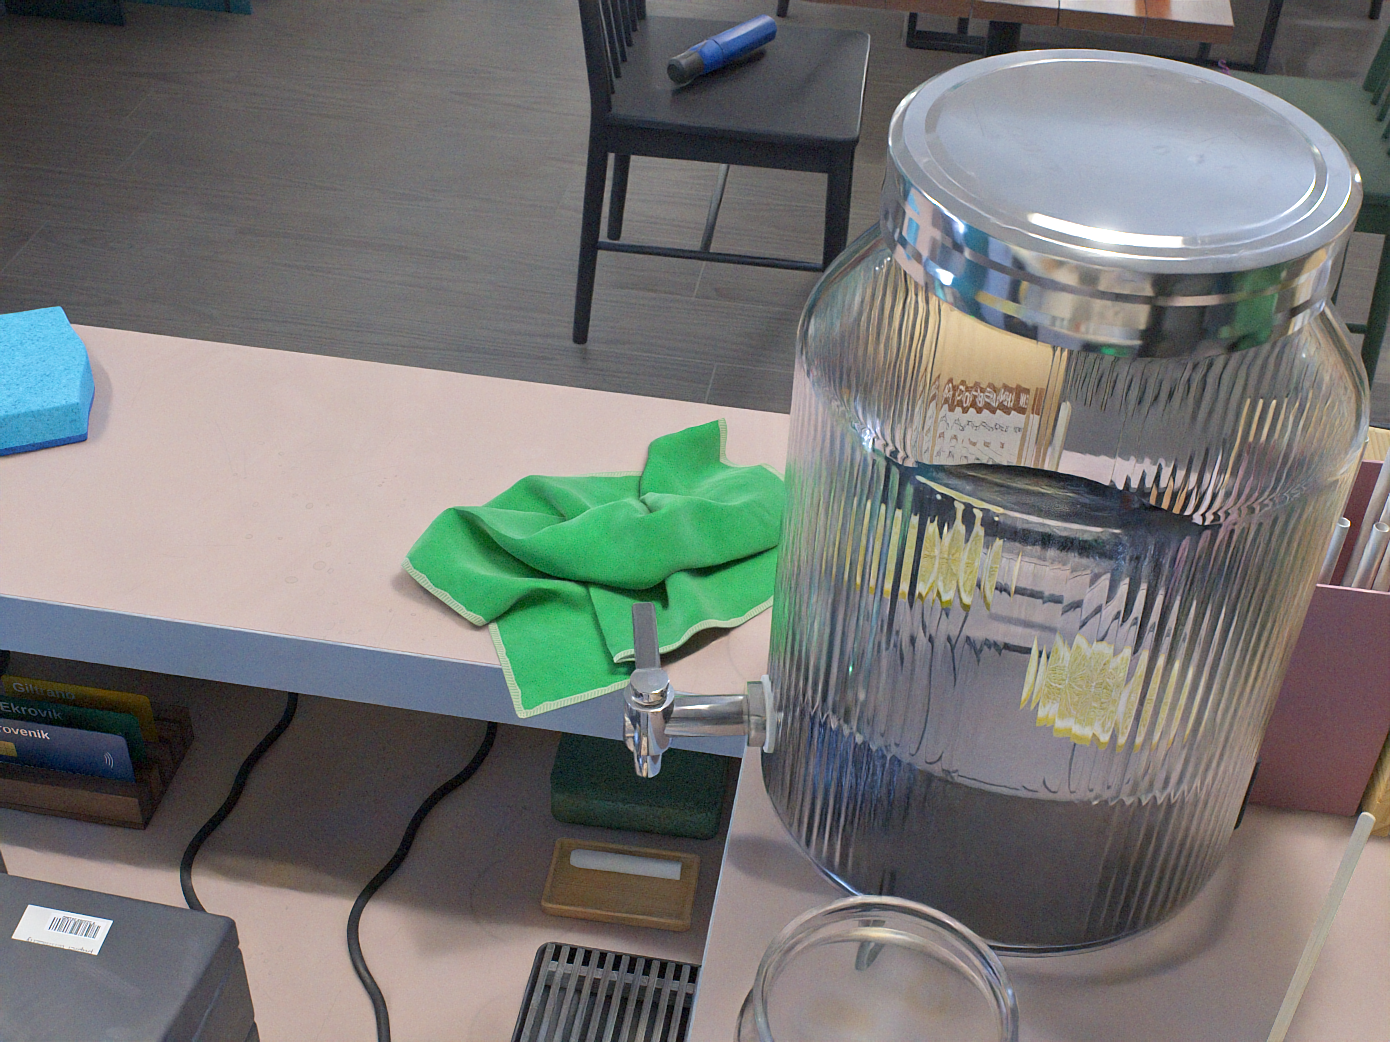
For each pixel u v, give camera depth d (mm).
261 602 852
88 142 3657
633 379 3069
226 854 960
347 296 3240
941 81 597
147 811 969
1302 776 760
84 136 3677
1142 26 2526
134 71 3919
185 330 3133
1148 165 552
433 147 3698
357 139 3712
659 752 715
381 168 3619
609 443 962
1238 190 542
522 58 4046
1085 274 514
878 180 3660
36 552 874
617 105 2876
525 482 914
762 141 2841
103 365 1000
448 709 848
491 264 3345
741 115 2866
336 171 3602
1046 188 539
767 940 709
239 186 3539
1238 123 578
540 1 4297
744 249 3424
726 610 856
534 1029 879
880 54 4137
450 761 1019
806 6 4335
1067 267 515
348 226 3434
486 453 950
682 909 939
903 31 4242
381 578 869
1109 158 554
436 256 3360
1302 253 521
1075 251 514
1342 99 2998
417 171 3615
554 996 874
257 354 1015
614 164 3333
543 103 3874
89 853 957
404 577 870
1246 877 743
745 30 3001
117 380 989
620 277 3327
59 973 759
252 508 907
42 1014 739
